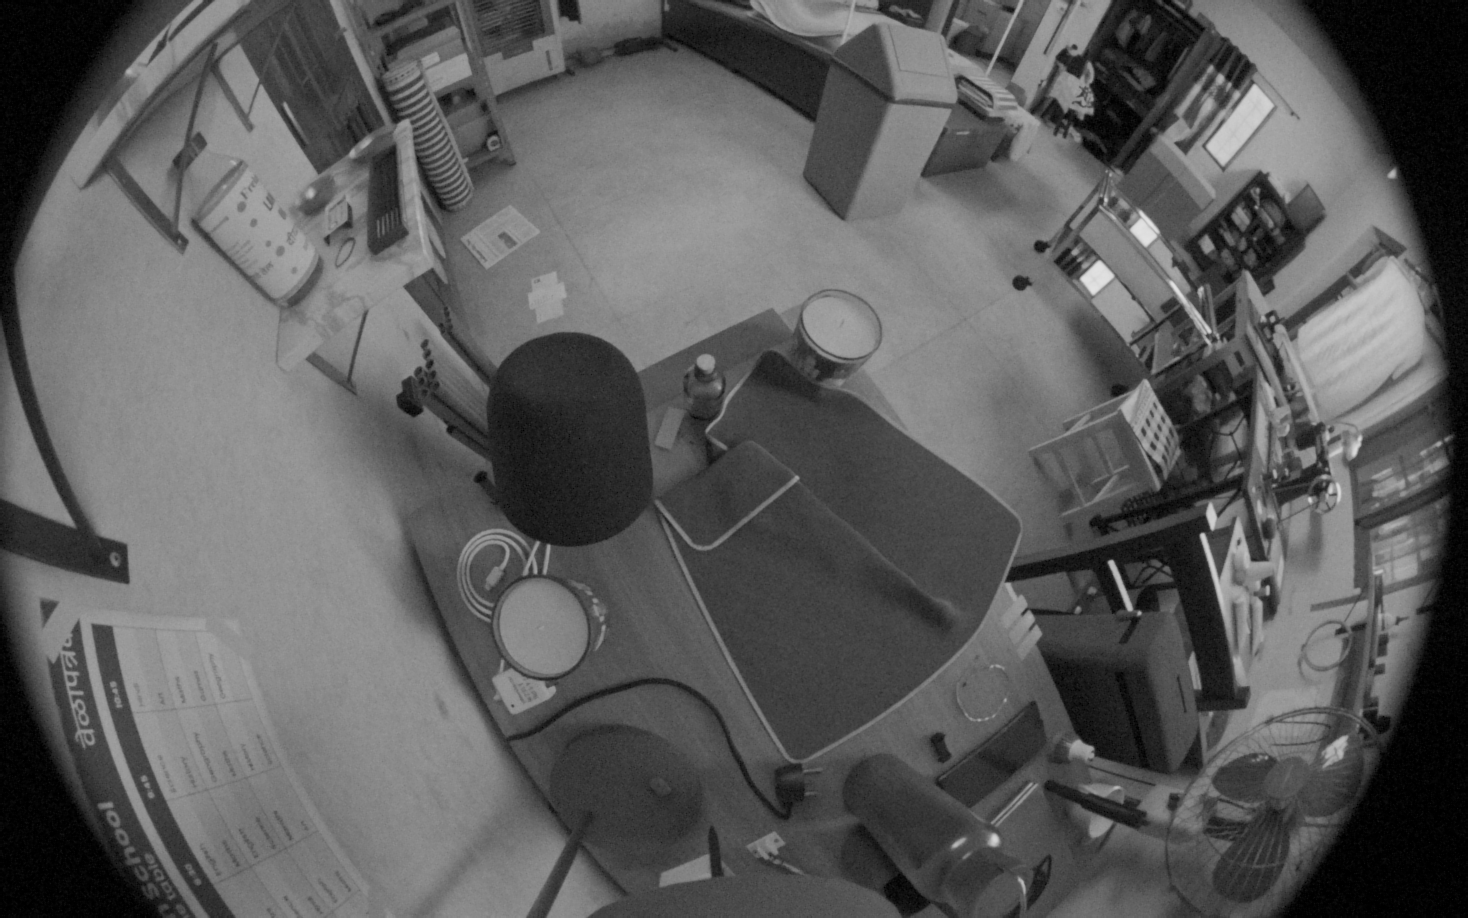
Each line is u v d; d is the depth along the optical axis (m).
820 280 1.448
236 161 0.178
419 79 0.892
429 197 1.407
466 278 1.384
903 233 1.583
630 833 0.277
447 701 0.300
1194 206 1.385
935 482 0.429
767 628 0.374
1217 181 1.538
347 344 0.419
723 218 1.528
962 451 1.263
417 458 0.519
